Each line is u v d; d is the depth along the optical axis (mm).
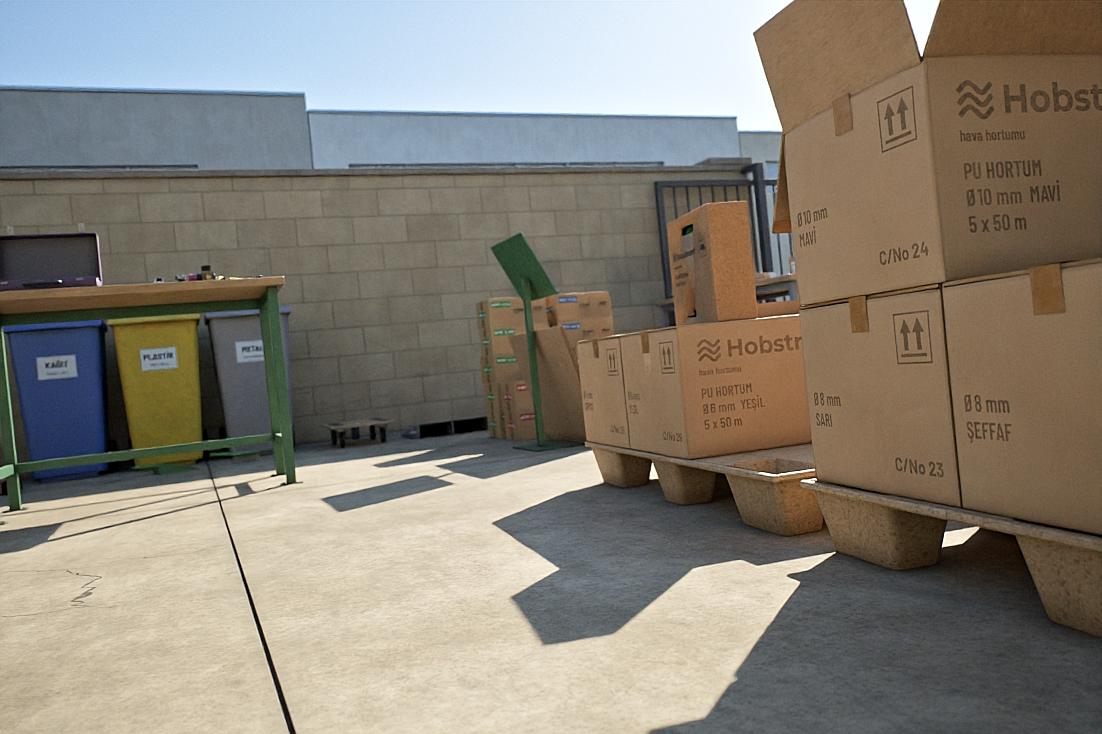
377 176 6541
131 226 5907
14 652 1537
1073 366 1074
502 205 6905
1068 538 1084
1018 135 1320
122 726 1132
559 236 7080
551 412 4504
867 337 1469
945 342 1296
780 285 5566
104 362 5513
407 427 6570
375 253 6519
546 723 1008
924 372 1341
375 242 6521
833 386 1584
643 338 2365
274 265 6246
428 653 1304
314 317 6340
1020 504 1181
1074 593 1116
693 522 2085
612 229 7261
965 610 1256
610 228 7254
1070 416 1086
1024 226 1320
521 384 4816
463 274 6769
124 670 1369
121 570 2199
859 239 1460
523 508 2535
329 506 2978
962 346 1258
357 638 1416
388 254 6555
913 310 1351
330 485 3592
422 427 5878
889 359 1418
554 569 1752
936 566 1499
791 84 1578
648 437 2411
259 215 6218
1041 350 1119
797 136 1605
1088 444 1065
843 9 1392
